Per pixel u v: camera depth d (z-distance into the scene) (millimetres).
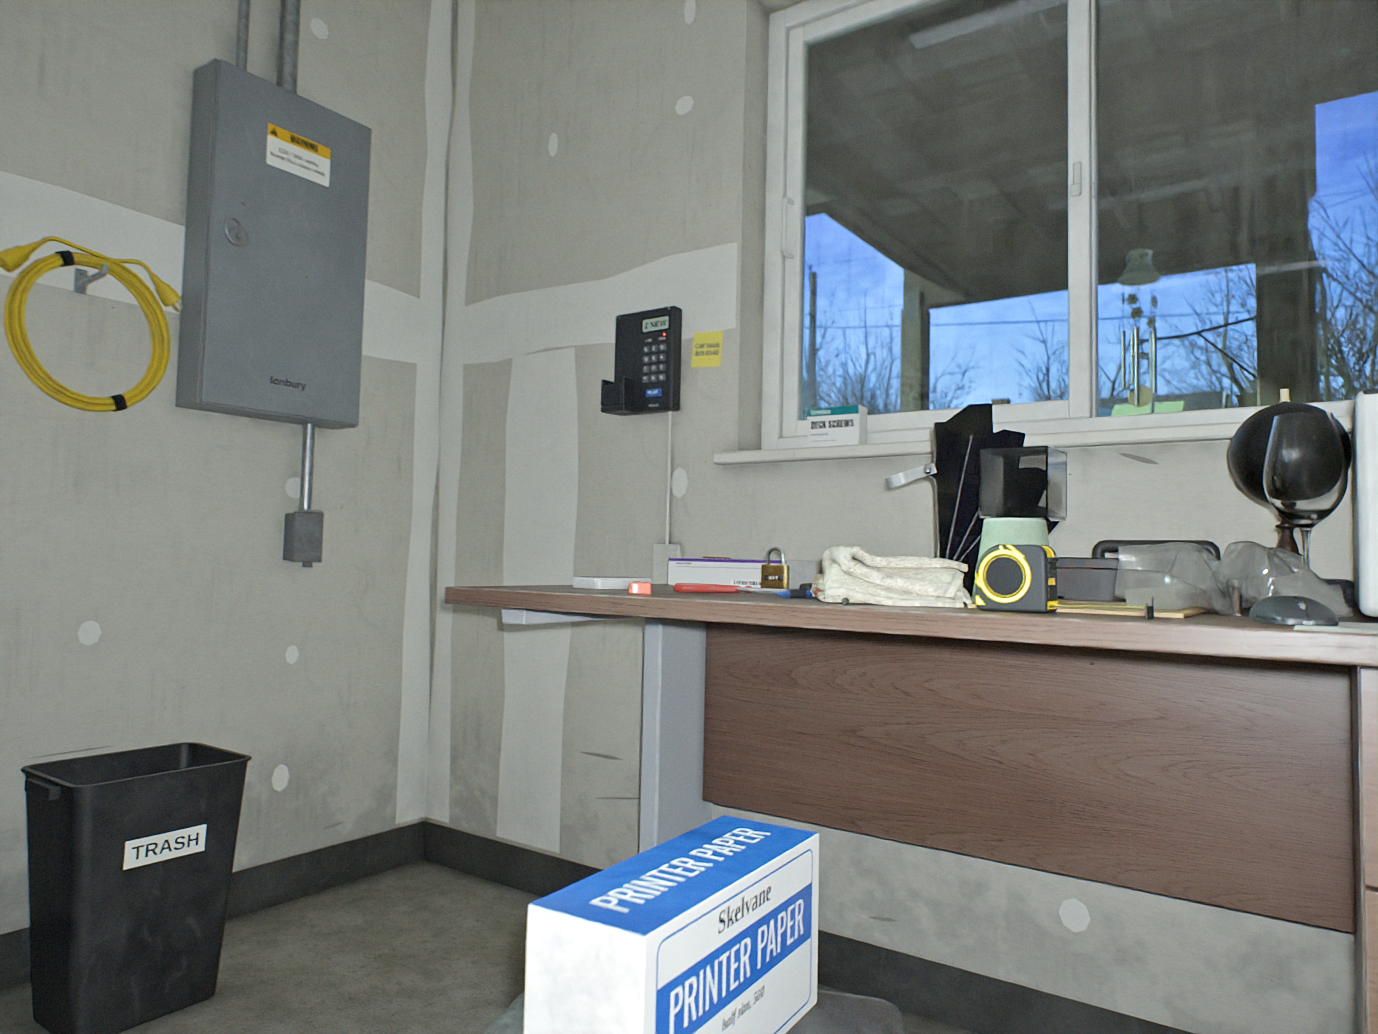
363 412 2276
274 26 2100
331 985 1690
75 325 1759
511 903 2109
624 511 2084
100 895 1472
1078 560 1300
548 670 2188
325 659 2181
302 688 2132
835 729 1578
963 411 1277
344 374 2115
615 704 2066
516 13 2393
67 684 1738
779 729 1640
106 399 1735
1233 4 3282
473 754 2319
